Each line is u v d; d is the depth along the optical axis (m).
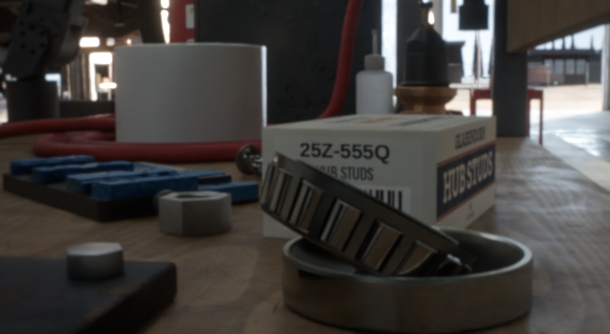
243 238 0.346
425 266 0.216
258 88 0.767
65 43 0.895
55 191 0.434
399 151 0.317
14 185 0.488
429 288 0.210
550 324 0.221
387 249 0.211
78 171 0.472
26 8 0.883
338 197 0.214
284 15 2.219
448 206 0.331
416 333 0.211
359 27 2.183
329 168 0.331
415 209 0.317
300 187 0.220
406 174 0.317
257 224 0.380
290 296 0.235
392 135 0.318
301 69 2.227
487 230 0.359
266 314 0.234
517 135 0.916
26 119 0.894
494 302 0.216
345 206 0.211
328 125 0.348
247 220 0.391
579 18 0.428
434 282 0.210
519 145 0.808
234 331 0.218
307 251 0.267
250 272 0.285
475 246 0.272
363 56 2.190
